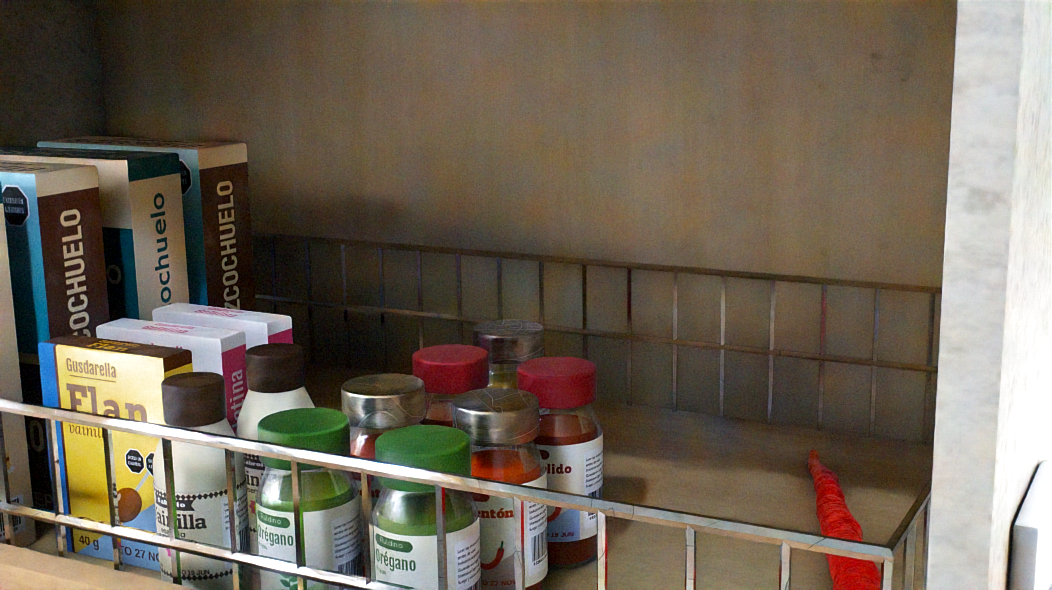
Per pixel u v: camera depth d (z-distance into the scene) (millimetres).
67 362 664
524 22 932
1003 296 377
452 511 557
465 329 1004
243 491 608
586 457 651
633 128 910
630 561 670
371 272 1033
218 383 595
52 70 1070
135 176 745
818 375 863
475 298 994
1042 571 443
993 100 367
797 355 864
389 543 542
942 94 814
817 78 847
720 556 675
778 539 444
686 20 878
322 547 570
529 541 602
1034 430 467
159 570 665
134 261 750
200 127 1081
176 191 777
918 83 819
